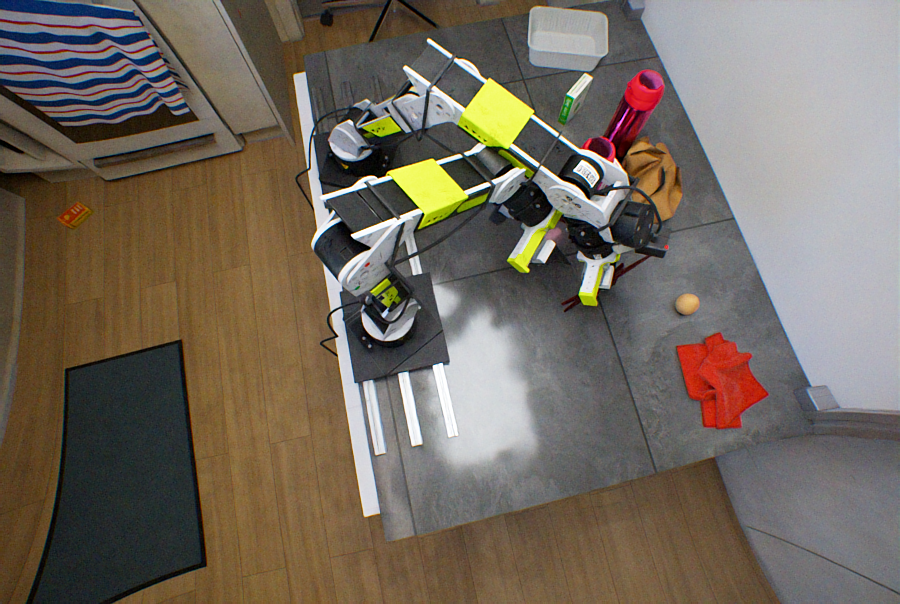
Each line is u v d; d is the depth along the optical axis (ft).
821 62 2.491
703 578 4.915
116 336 5.795
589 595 4.880
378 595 4.914
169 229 6.222
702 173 3.397
